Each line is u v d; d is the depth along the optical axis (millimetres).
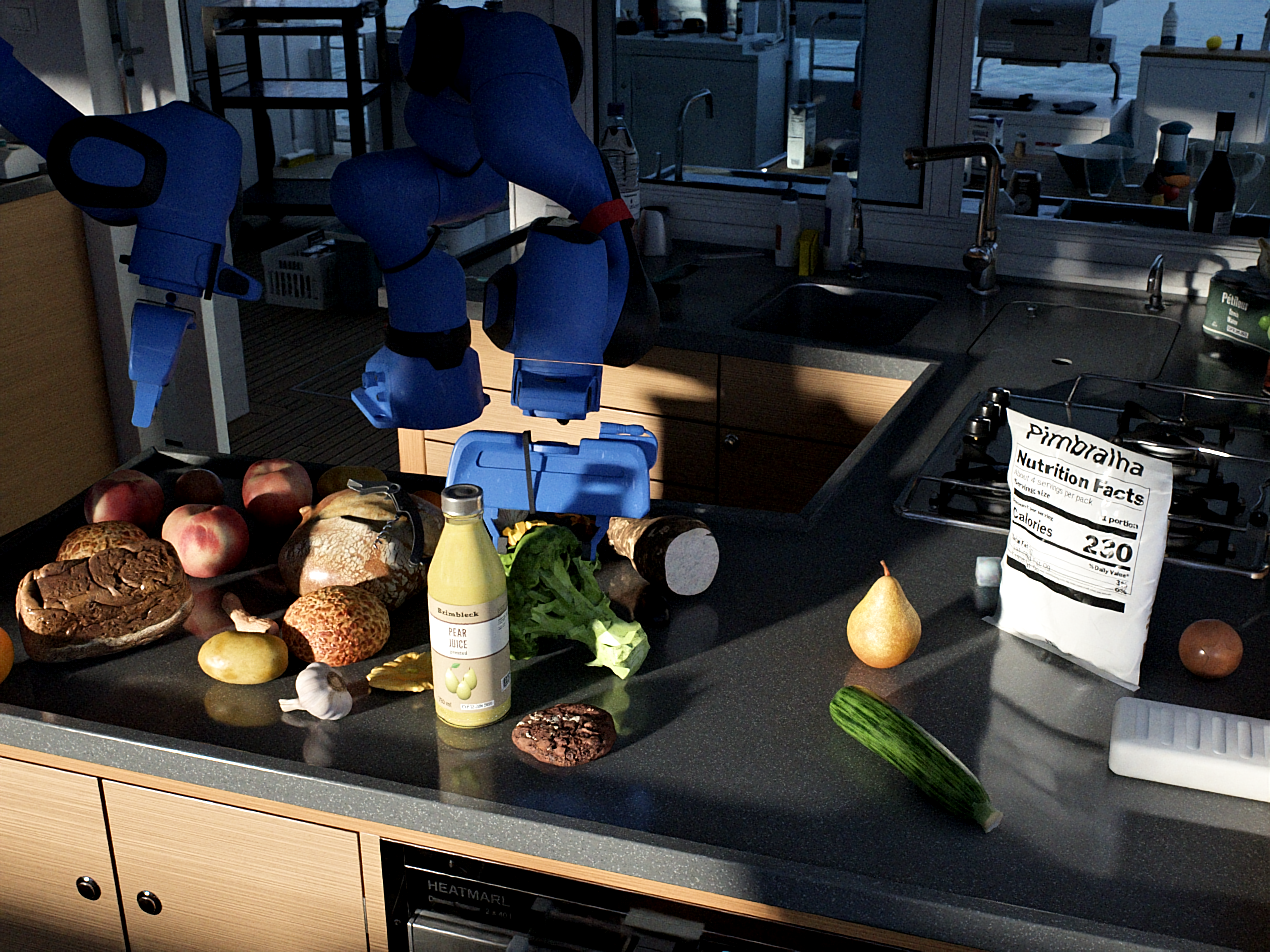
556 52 1630
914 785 1305
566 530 1466
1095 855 1214
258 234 7003
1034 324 2568
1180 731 1322
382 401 2133
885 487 1913
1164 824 1252
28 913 1500
